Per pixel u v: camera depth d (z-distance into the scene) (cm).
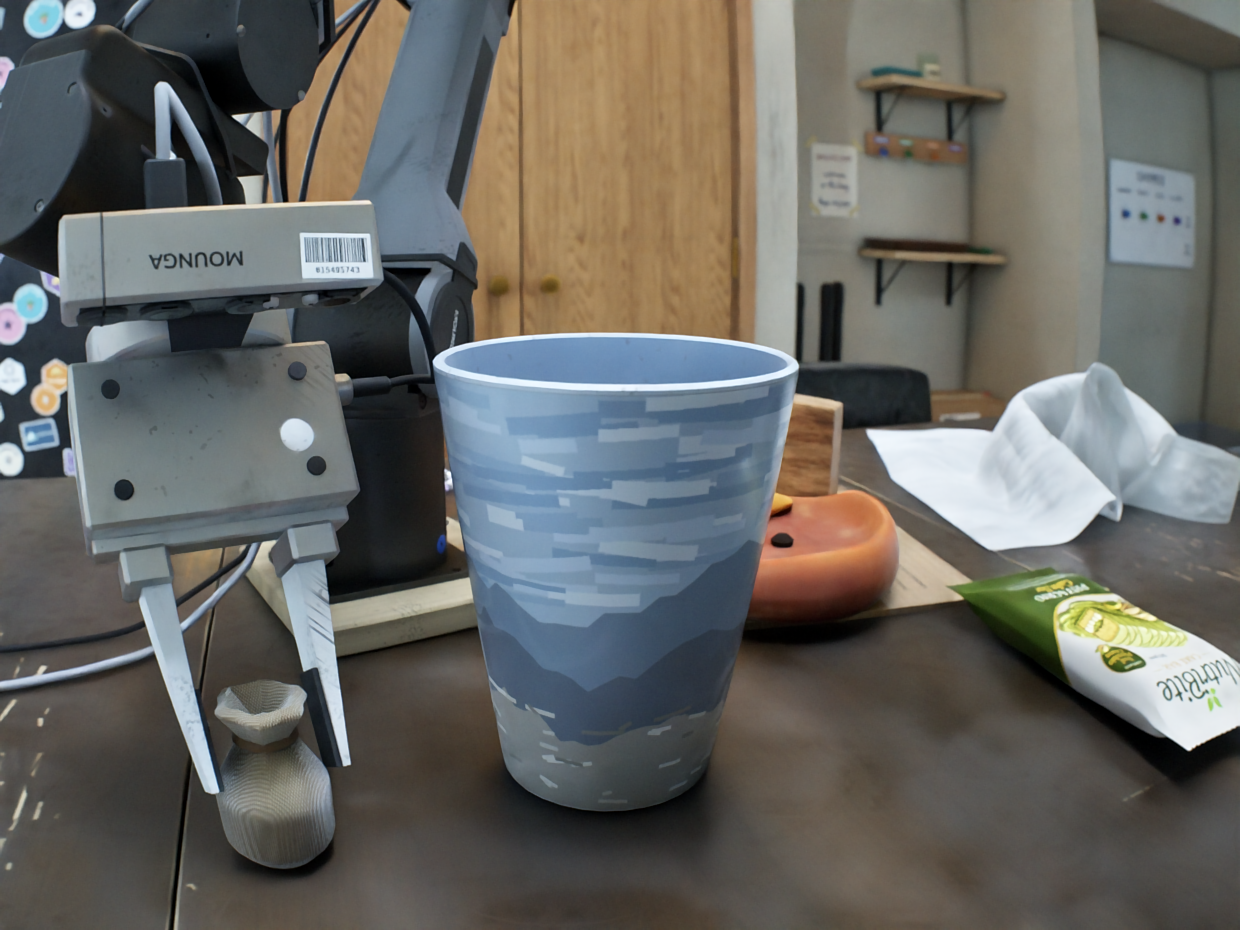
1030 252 232.1
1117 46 262.1
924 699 35.8
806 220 246.9
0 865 23.9
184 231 23.4
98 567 51.5
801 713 35.7
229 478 27.3
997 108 238.7
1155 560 48.1
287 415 28.9
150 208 23.9
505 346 34.6
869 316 256.2
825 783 30.5
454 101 49.0
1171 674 29.5
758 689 38.0
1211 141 279.6
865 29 241.1
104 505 25.3
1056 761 29.4
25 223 23.1
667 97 182.3
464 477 28.5
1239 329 276.8
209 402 27.9
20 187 23.5
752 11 181.2
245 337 28.5
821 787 30.2
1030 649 37.1
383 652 42.3
